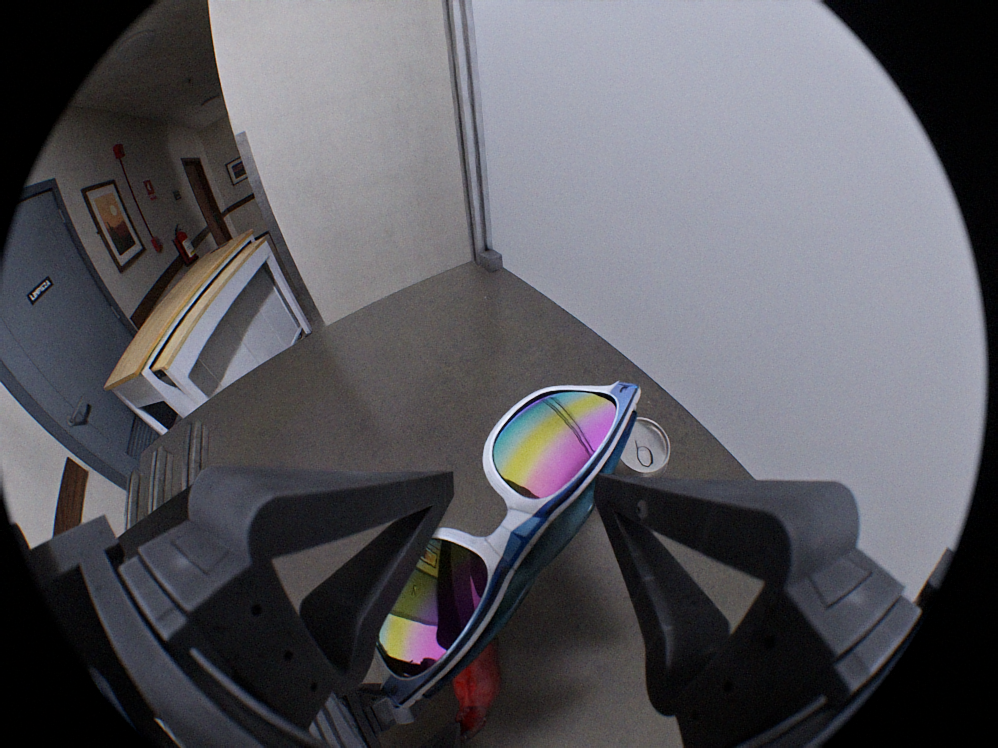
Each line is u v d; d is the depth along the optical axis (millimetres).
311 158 860
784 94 69
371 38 581
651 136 217
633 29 127
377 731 61
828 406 162
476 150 462
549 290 546
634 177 271
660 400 392
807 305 160
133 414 760
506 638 220
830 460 165
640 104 198
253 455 372
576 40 184
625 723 125
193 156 1961
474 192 519
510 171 447
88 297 461
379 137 967
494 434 112
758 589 188
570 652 201
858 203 66
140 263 1002
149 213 1081
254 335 1366
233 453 373
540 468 88
